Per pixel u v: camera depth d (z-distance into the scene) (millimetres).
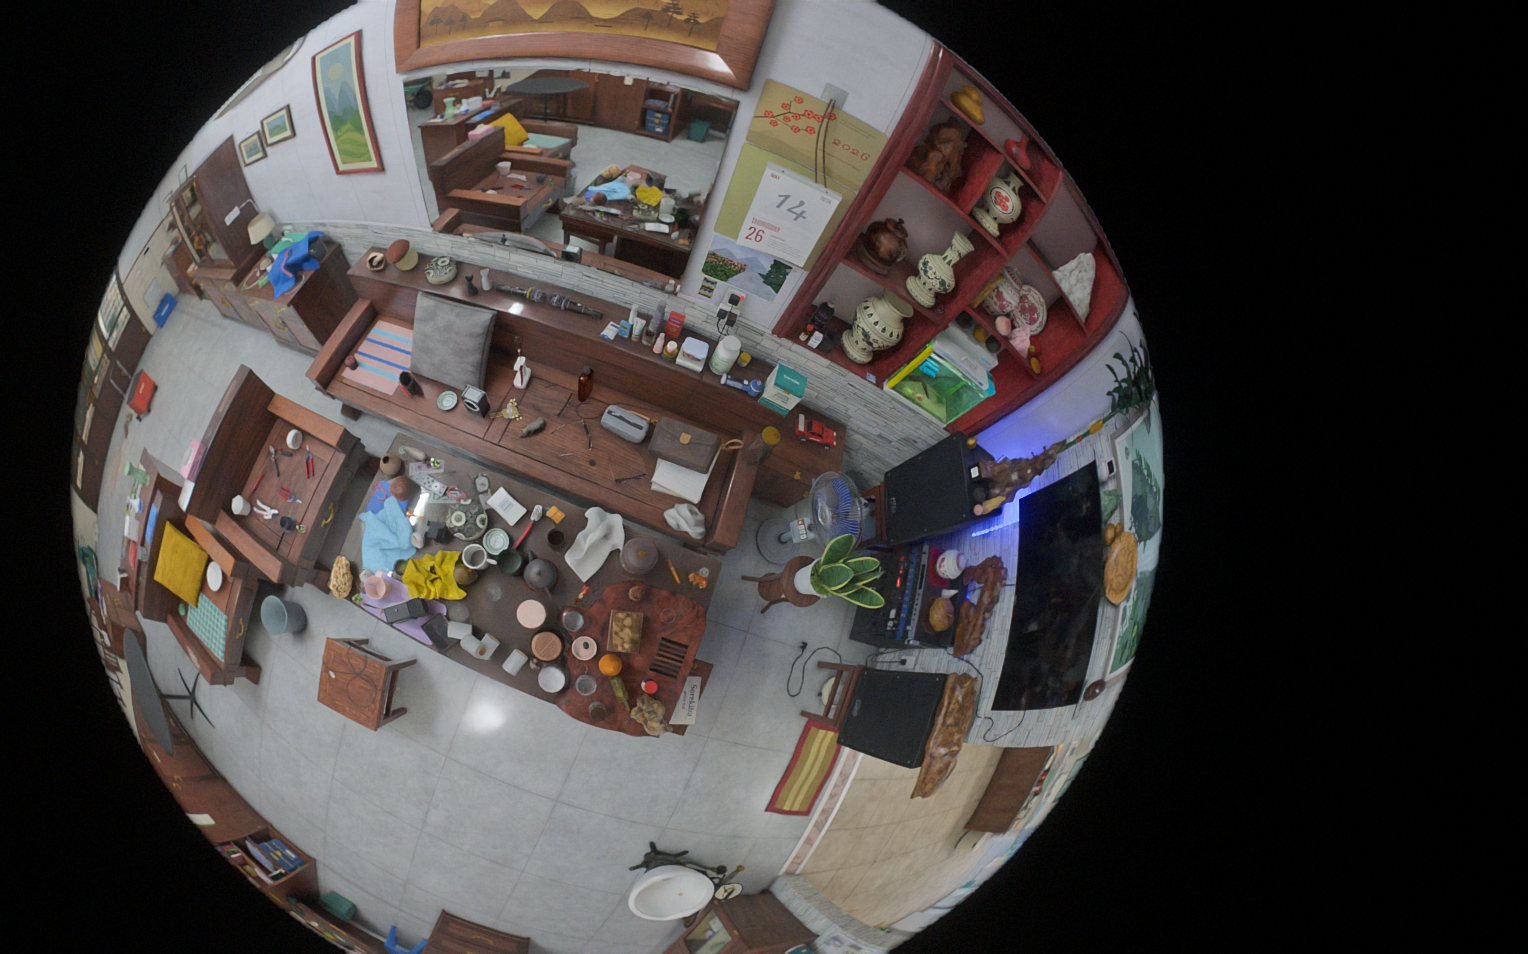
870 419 1672
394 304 1803
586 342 1635
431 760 1621
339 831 1310
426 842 1421
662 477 1733
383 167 1162
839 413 1741
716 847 1575
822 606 2075
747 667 1941
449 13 419
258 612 1704
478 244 1554
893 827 1577
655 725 1188
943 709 977
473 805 1562
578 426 1837
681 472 1748
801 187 860
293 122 779
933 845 1432
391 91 766
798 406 1795
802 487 1893
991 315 930
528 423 1818
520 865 1451
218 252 1604
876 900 1241
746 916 1102
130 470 865
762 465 1858
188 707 1265
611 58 628
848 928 605
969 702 926
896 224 869
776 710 1874
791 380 1439
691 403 1772
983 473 1153
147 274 1404
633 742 1773
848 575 1268
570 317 1621
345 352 1820
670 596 1408
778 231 1028
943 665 1430
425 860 1365
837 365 1481
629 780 1702
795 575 1636
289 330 1949
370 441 2114
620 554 1458
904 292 1037
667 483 1727
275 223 1515
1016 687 830
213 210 978
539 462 1768
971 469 1224
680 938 1180
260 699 1523
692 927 1218
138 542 949
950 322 1090
